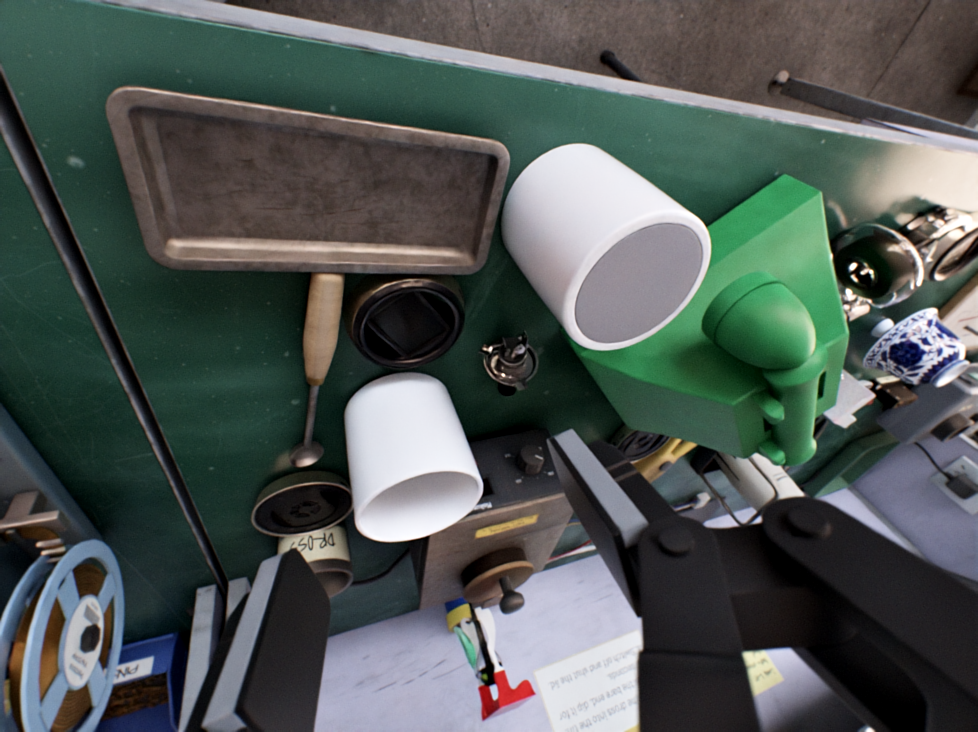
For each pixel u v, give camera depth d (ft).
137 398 0.939
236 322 0.879
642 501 0.283
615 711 2.123
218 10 0.632
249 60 0.622
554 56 3.152
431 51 0.734
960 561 3.022
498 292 1.058
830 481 3.122
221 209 0.726
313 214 0.778
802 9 3.550
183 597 1.466
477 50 2.964
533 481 1.306
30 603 0.855
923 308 1.951
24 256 0.685
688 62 3.518
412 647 2.164
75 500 1.039
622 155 0.926
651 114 0.887
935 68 4.433
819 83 4.077
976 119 4.361
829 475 3.138
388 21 2.701
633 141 0.913
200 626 1.380
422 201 0.834
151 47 0.580
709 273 1.068
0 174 0.612
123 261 0.737
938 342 1.688
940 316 2.014
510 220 0.878
